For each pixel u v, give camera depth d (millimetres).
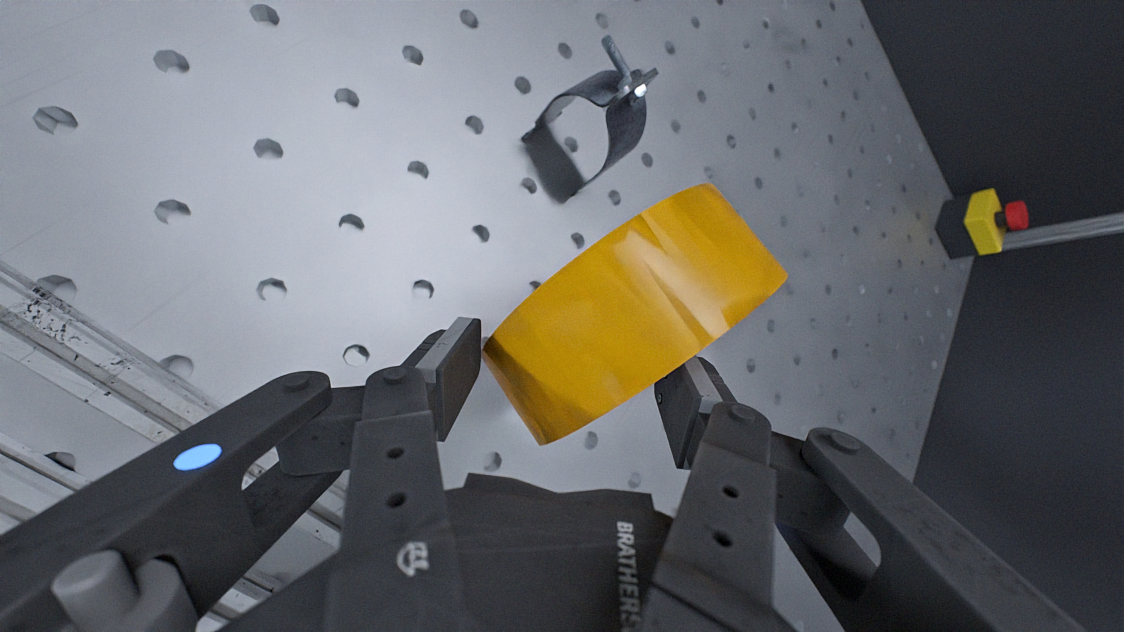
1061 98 476
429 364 93
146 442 166
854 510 66
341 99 221
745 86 384
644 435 293
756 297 101
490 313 243
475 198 244
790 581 360
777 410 370
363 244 212
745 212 369
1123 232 517
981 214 534
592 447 272
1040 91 482
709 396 91
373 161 217
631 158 307
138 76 174
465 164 242
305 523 174
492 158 251
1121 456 383
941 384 541
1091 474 388
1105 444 396
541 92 272
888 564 59
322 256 202
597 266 99
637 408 291
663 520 57
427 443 59
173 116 178
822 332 416
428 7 239
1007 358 508
